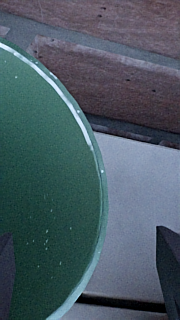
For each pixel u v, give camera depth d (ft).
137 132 1.459
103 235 0.854
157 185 1.328
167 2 1.050
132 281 1.240
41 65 0.901
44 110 0.926
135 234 1.274
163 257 0.526
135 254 1.260
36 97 0.923
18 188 1.020
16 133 0.980
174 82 1.265
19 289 0.945
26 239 1.001
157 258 0.549
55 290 0.845
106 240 1.247
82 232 0.878
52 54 1.194
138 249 1.266
